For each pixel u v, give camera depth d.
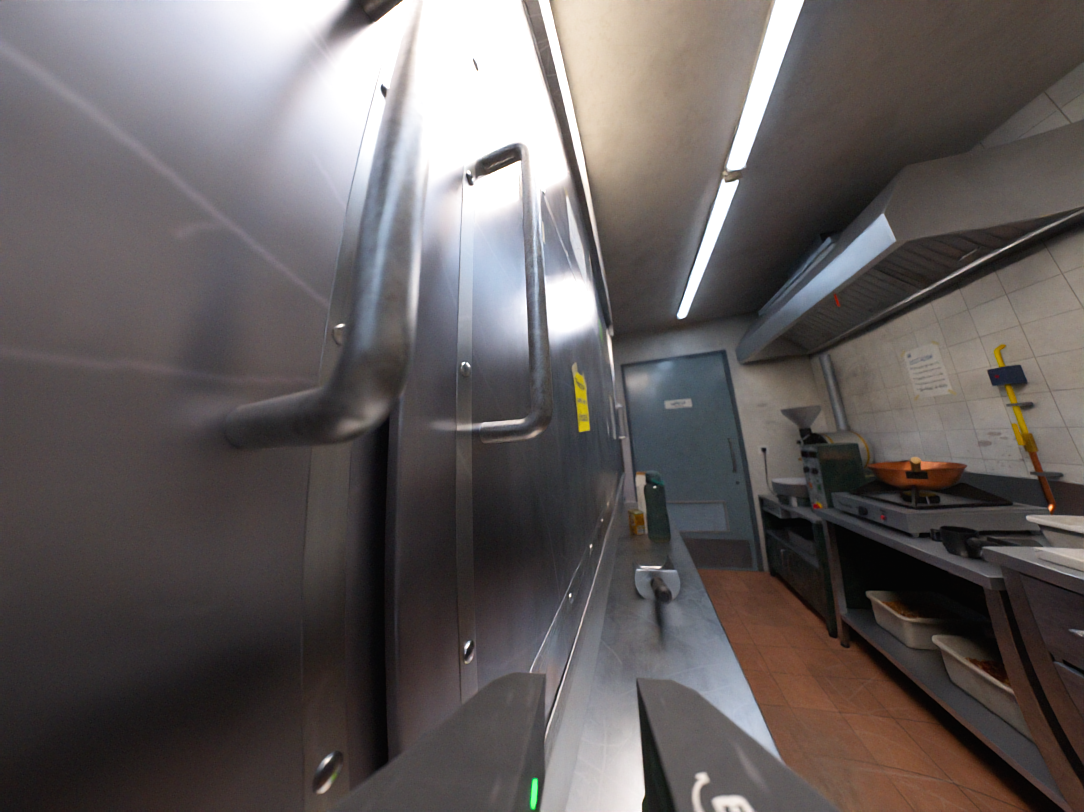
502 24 0.253
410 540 0.085
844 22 0.595
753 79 0.732
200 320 0.050
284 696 0.054
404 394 0.091
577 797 0.230
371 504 0.084
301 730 0.055
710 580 2.064
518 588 0.152
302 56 0.071
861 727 0.841
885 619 1.075
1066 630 0.486
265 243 0.063
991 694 0.685
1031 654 0.544
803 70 0.711
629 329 2.751
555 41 0.572
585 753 0.273
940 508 0.901
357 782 0.064
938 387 1.195
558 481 0.254
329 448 0.074
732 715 0.298
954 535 0.733
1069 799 0.533
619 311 2.348
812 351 2.116
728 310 2.410
